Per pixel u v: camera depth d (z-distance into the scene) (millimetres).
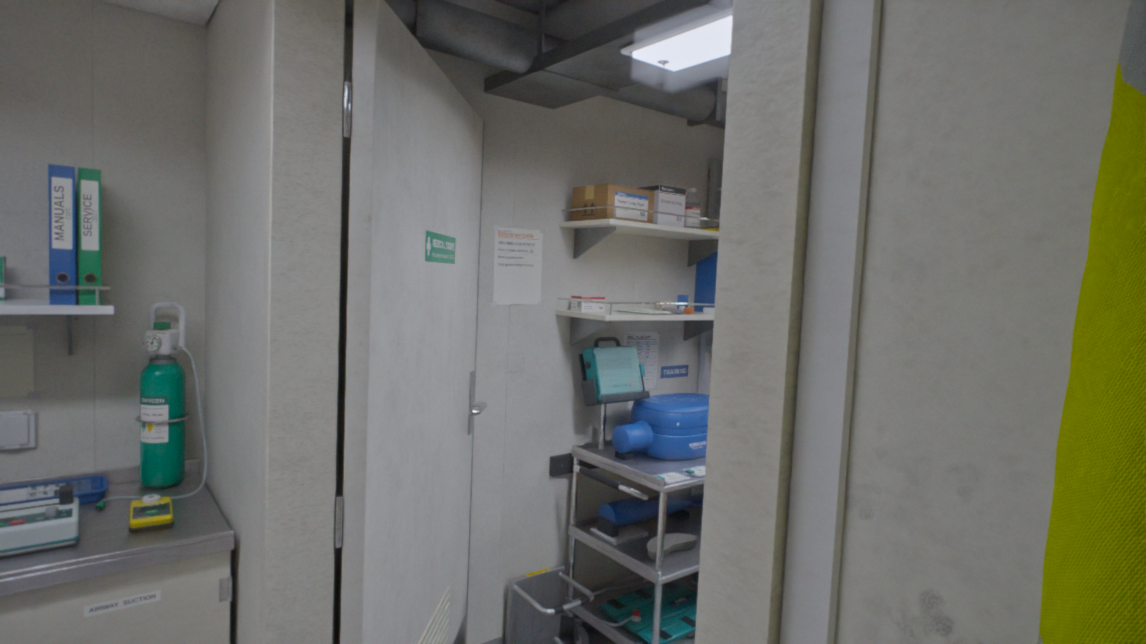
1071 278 227
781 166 307
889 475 279
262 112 1216
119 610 1289
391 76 1268
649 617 2462
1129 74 129
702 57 1717
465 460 2126
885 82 279
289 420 1171
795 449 311
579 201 2414
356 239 1208
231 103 1458
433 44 1834
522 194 2374
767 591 315
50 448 1597
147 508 1440
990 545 248
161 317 1717
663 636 2332
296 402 1176
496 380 2370
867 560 287
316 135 1160
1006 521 244
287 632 1199
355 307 1216
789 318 304
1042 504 235
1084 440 140
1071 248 227
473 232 2079
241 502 1394
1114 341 132
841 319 292
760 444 317
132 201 1659
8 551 1236
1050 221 232
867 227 286
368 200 1201
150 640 1326
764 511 316
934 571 264
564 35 2230
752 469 321
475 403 2152
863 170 284
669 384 2934
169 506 1460
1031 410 237
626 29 1661
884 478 281
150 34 1653
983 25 249
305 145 1150
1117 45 217
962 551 256
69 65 1561
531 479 2503
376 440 1283
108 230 1633
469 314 2079
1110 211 134
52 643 1227
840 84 292
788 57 304
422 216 1518
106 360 1652
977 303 251
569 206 2509
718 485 338
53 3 1534
